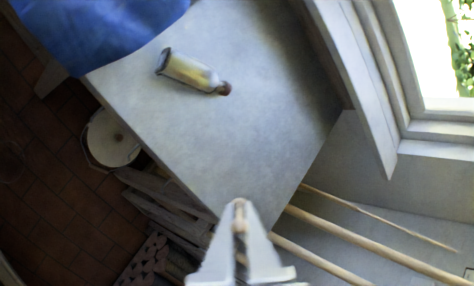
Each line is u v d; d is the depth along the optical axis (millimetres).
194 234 859
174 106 506
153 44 467
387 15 687
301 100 723
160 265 1165
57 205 1111
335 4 617
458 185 822
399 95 821
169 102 499
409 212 1098
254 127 631
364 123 763
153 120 483
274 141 674
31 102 1002
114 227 1290
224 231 239
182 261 1248
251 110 621
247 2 585
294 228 1371
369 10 673
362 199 1234
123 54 381
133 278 1208
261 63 627
